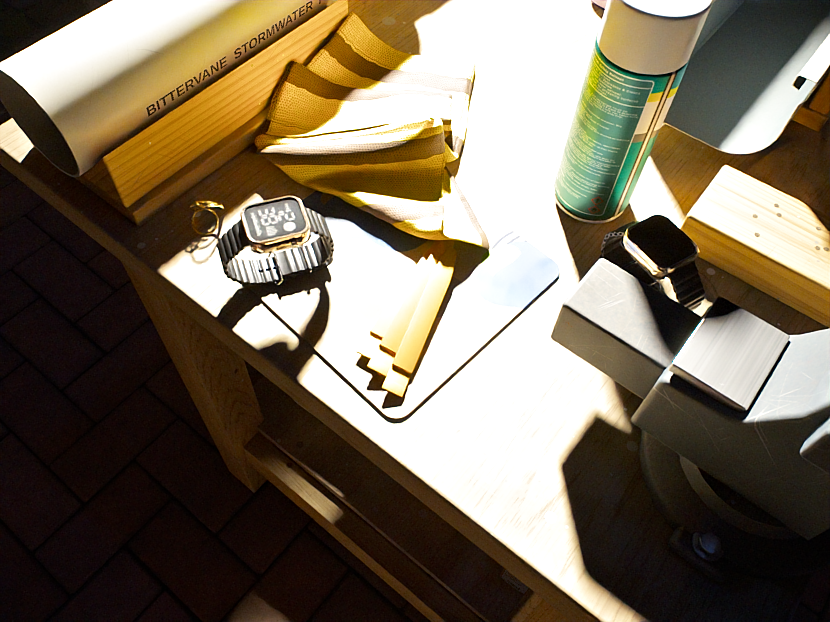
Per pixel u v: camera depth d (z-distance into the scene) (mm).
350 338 502
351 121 614
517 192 586
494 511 438
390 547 1089
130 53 508
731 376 383
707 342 394
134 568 1254
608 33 445
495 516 436
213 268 535
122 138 528
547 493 445
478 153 609
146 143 523
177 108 529
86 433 1396
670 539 424
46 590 1231
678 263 473
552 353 501
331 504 1124
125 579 1243
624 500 444
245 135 595
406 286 520
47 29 2088
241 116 590
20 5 2150
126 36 509
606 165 513
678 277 476
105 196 558
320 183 572
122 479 1343
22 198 1725
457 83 647
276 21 587
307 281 528
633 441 466
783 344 395
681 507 427
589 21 717
